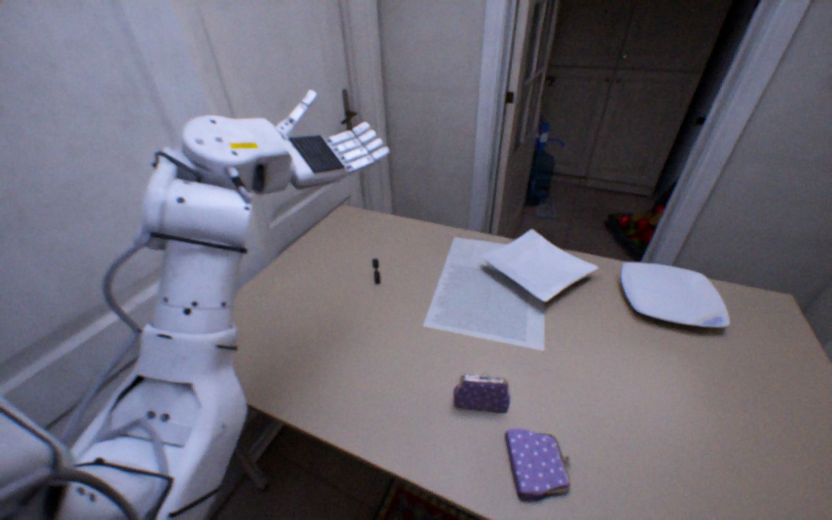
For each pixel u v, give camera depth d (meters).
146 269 0.855
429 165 1.821
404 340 0.877
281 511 1.279
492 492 0.608
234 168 0.401
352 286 1.044
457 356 0.834
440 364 0.818
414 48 1.532
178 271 0.367
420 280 1.055
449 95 1.579
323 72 1.469
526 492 0.583
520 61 1.523
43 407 0.733
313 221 1.640
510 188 2.067
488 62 1.424
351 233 1.272
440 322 0.920
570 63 2.718
